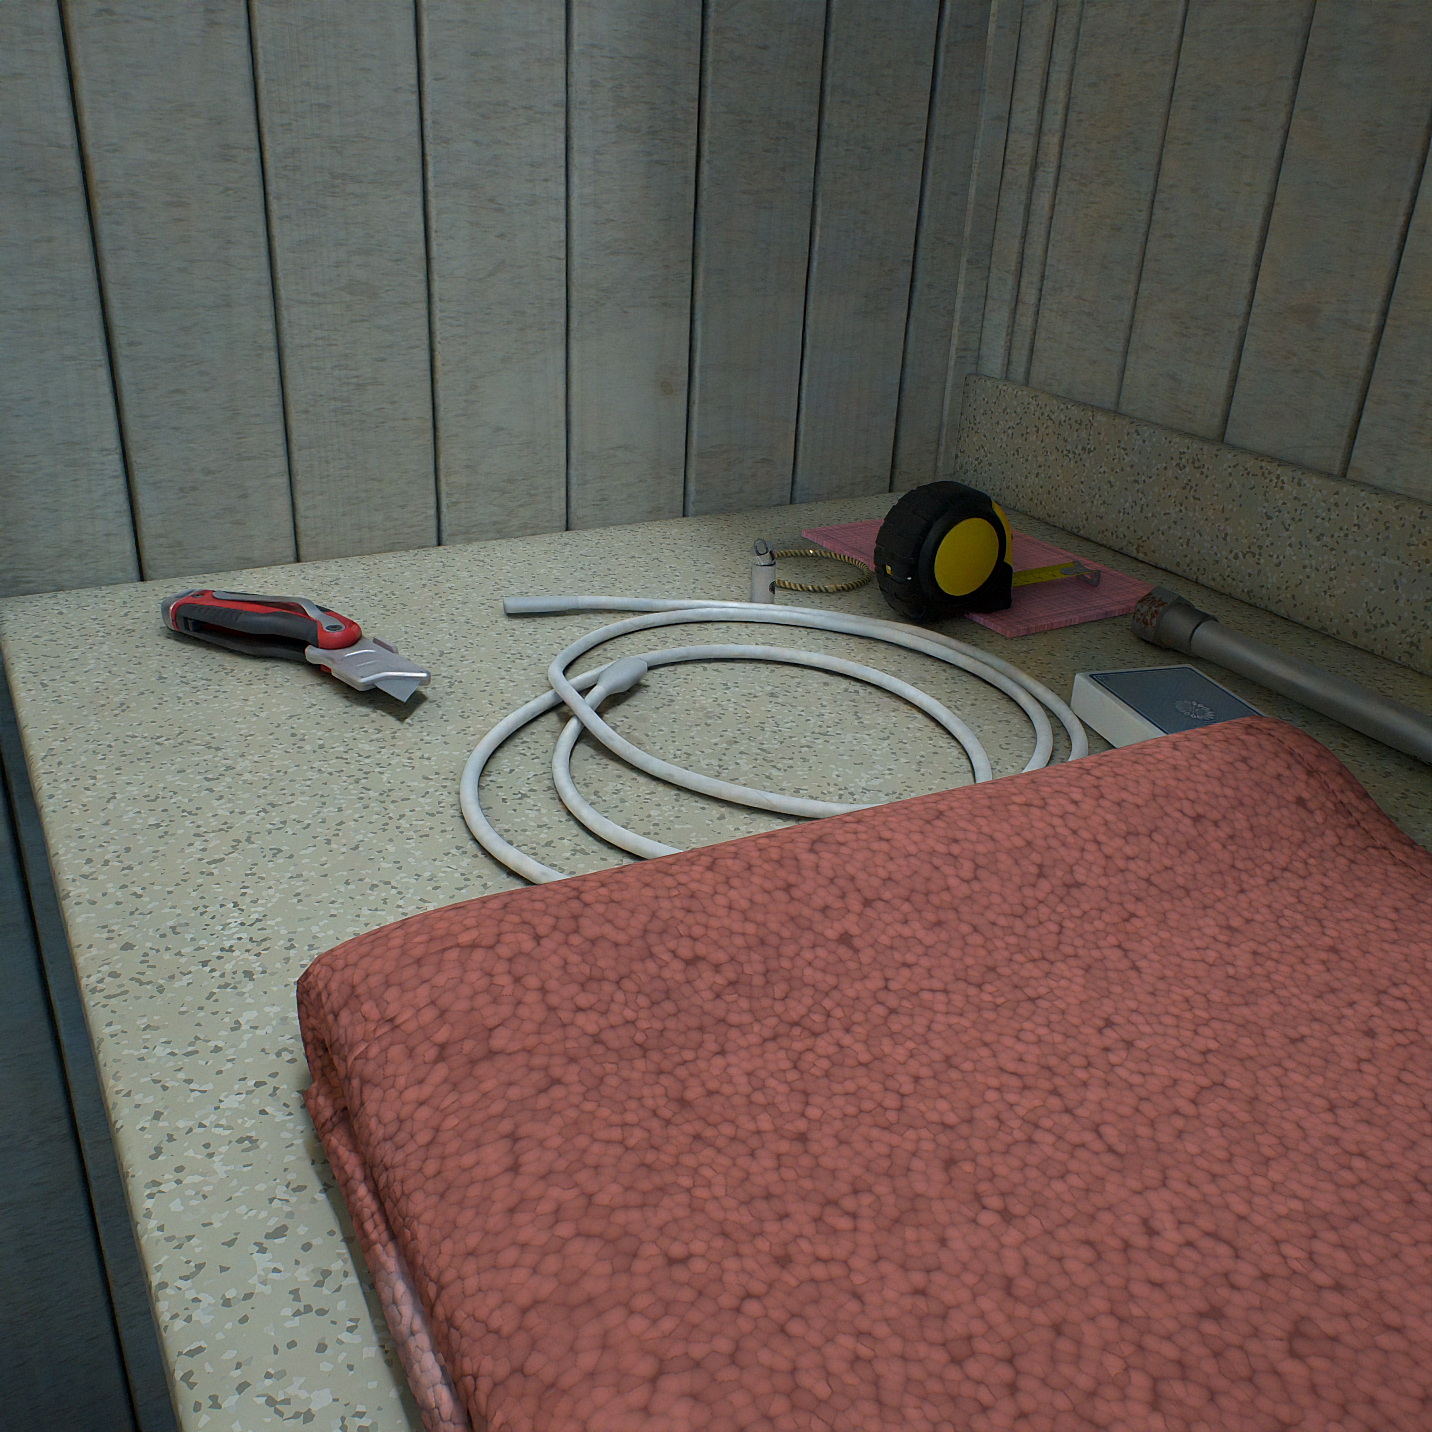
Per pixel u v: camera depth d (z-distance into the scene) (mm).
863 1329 257
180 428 689
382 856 467
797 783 531
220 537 721
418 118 690
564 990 331
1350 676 662
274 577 719
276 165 663
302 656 610
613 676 588
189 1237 311
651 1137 299
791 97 786
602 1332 252
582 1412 240
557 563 762
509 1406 245
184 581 707
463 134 702
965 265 888
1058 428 855
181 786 506
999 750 567
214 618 617
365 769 525
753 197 799
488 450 778
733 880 374
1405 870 425
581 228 754
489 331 751
